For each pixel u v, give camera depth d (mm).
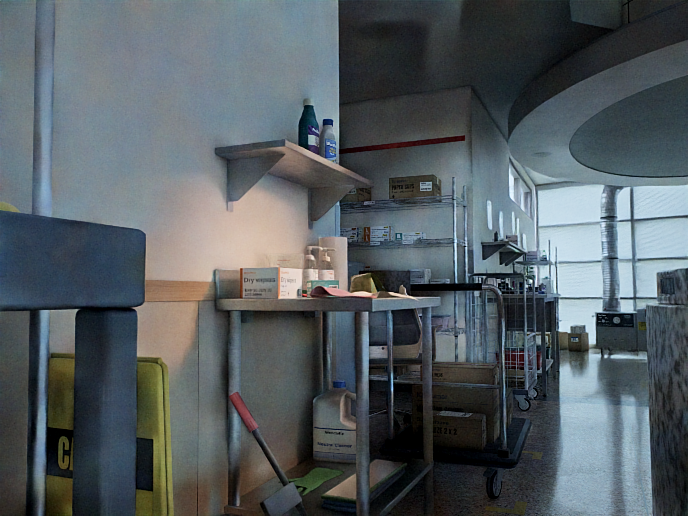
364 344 1603
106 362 542
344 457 2167
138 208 1495
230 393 1759
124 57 1463
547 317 6525
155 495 795
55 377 876
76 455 548
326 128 2240
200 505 1690
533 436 3828
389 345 2817
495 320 6379
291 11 2274
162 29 1594
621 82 4147
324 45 2543
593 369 7158
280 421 2116
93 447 541
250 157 1835
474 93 5618
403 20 4157
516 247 6133
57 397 873
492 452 2677
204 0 1769
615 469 3103
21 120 1198
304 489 1878
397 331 4223
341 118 5972
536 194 10499
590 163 6798
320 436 2199
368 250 5796
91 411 543
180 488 1612
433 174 5126
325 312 2362
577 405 4874
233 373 1759
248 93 1979
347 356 2878
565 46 4610
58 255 487
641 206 9452
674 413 1448
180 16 1665
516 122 5211
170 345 1590
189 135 1688
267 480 2026
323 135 2224
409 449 2748
